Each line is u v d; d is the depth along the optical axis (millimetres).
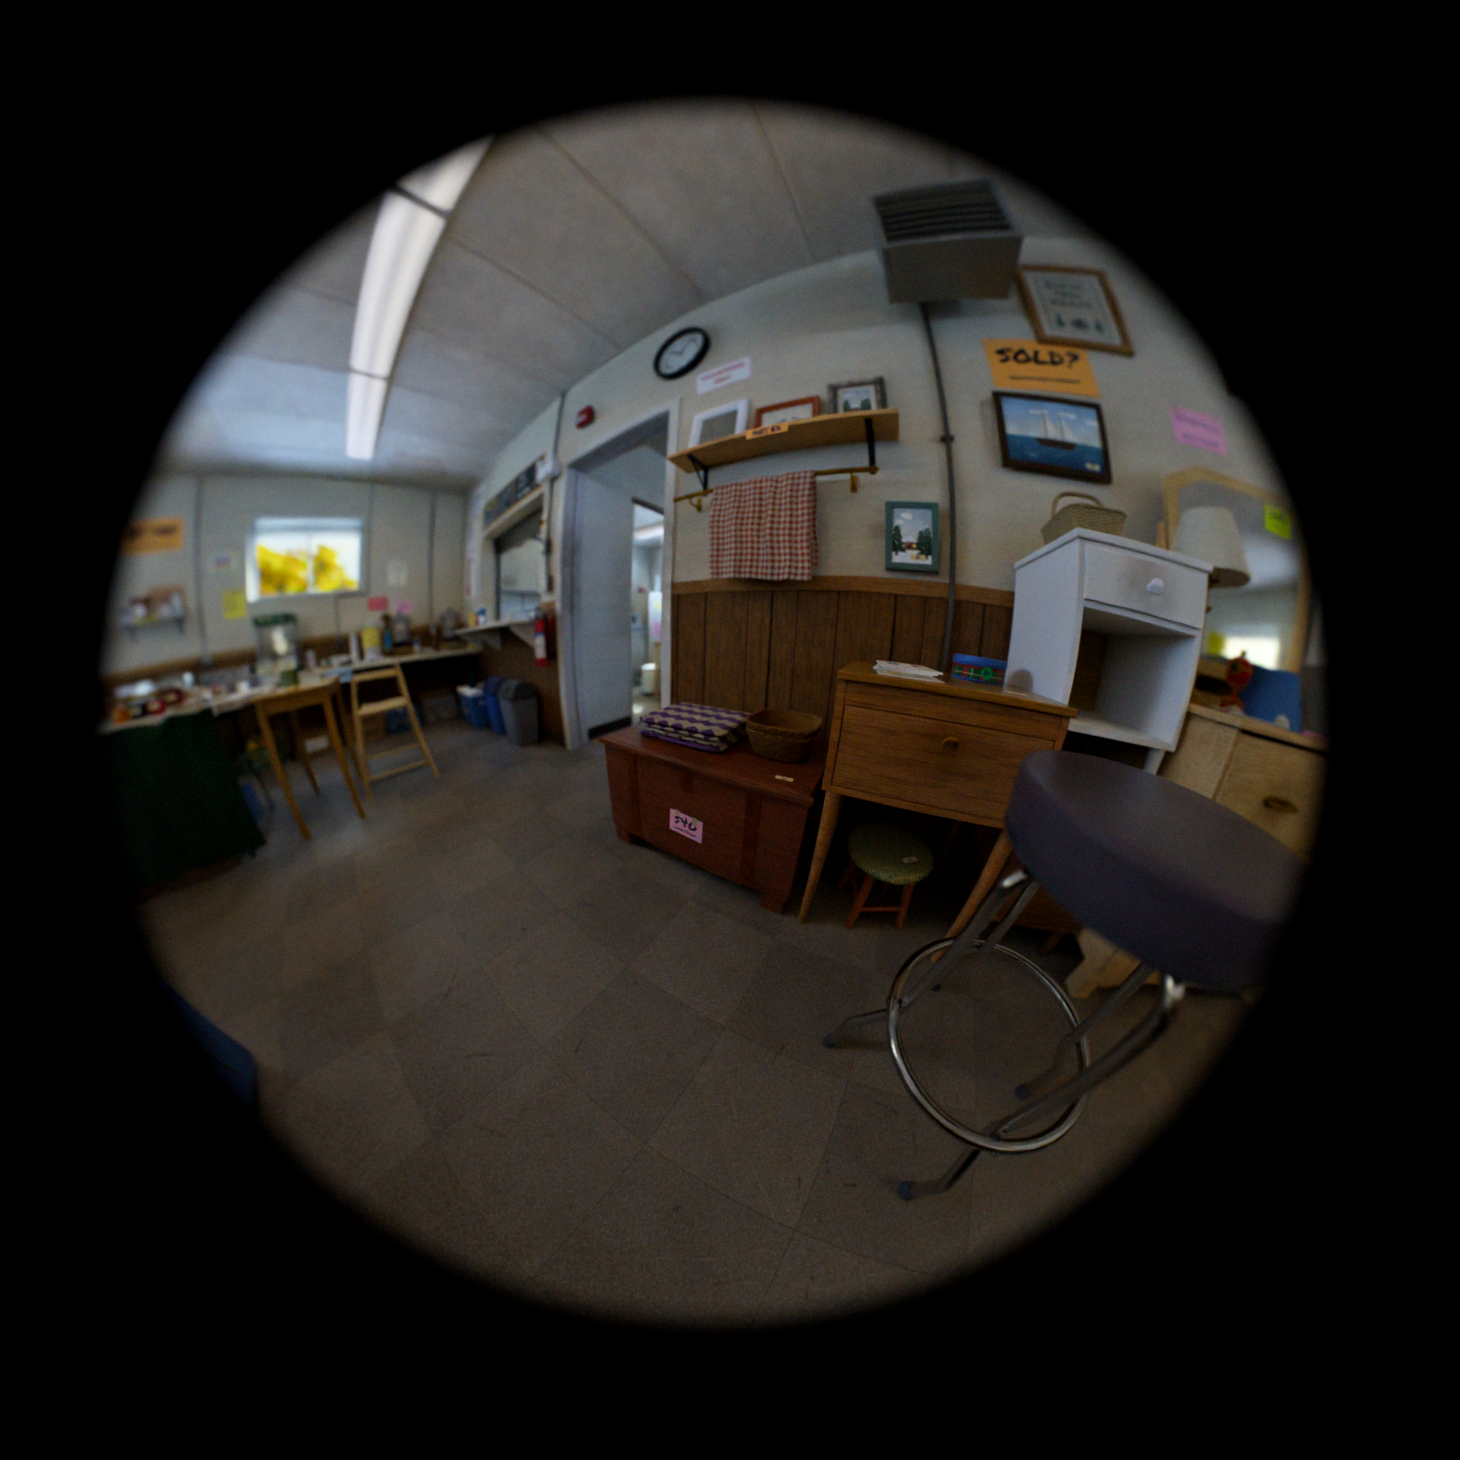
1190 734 223
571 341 963
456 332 642
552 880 914
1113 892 101
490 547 2516
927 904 805
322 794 1010
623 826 1144
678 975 635
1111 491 372
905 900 713
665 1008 541
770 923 809
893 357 594
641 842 1177
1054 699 443
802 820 731
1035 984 414
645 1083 364
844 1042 438
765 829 796
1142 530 344
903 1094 295
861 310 555
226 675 737
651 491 2305
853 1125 261
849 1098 315
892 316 516
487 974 528
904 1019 460
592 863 1028
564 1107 285
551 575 1802
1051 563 435
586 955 660
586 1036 445
